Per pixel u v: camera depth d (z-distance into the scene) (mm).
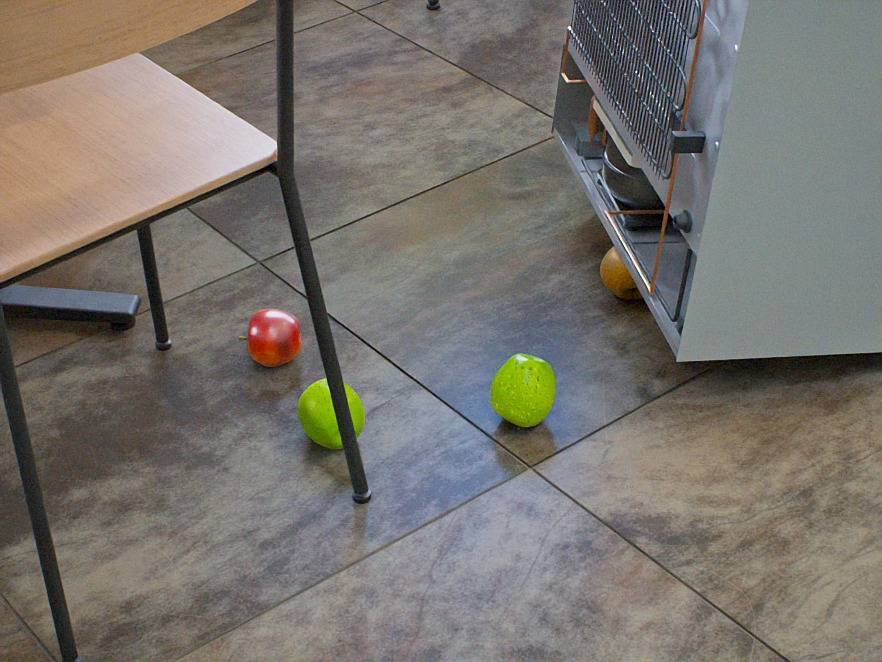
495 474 2058
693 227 2013
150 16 1523
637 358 2239
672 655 1806
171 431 2148
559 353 2254
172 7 1536
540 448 2095
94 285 2427
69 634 1797
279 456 2101
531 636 1837
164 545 1975
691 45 1993
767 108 1907
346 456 1991
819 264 2047
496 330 2302
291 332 2215
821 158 1960
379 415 2160
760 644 1814
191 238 2520
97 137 1843
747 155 1937
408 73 2931
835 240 2032
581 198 2573
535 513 1998
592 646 1821
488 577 1914
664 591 1885
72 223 1699
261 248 2491
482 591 1896
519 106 2819
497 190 2601
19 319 2364
